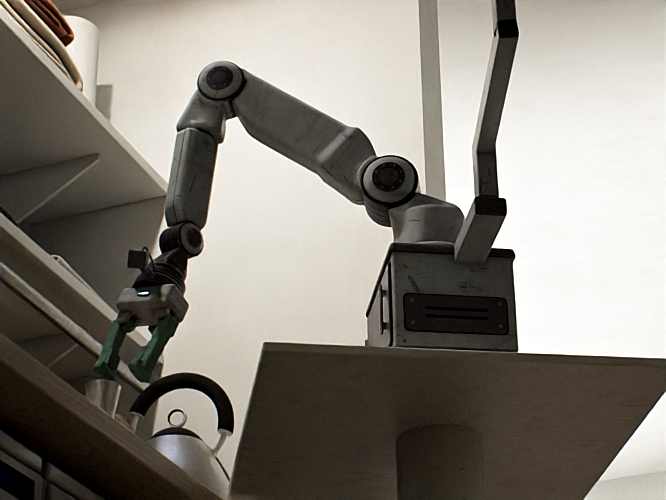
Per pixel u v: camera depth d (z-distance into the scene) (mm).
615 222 5605
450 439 2170
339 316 3014
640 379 2093
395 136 3148
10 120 2974
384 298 2242
